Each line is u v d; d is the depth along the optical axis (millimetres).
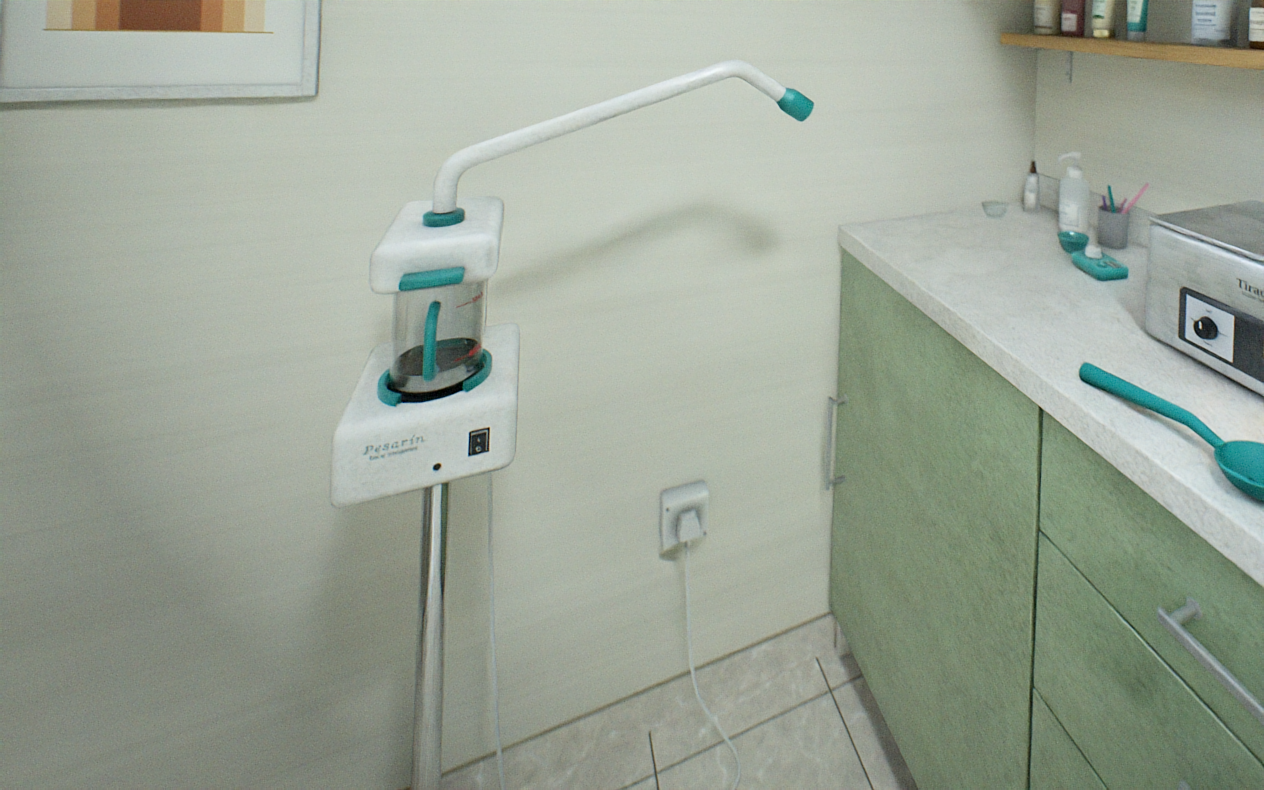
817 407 1361
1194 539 641
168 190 911
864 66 1397
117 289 890
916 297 1084
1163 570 670
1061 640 791
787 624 1338
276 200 964
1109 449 721
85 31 863
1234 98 1159
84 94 860
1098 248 1181
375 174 1017
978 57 1532
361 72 1007
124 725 900
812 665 1343
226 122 937
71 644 875
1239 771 594
